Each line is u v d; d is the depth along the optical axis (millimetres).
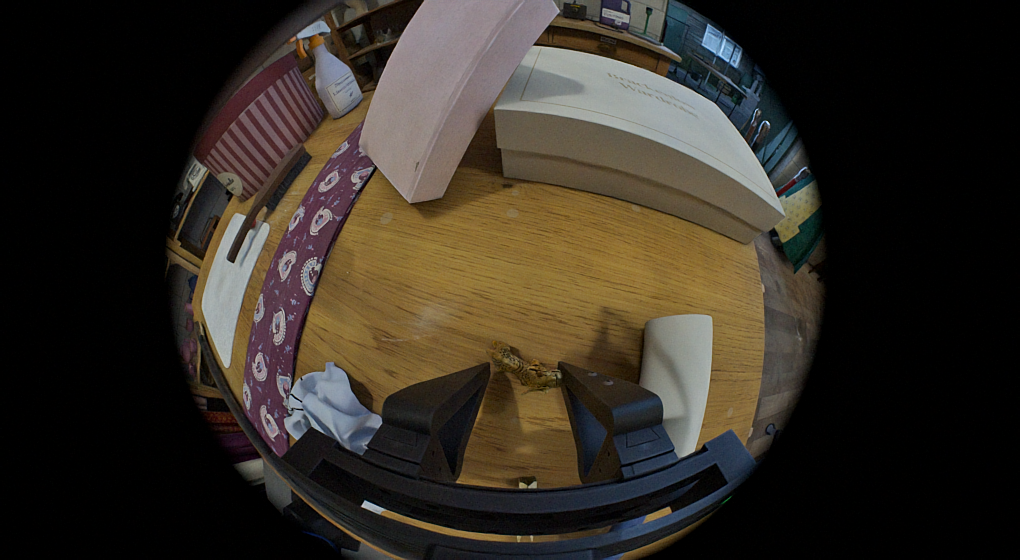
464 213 198
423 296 172
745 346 123
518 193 203
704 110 156
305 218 212
